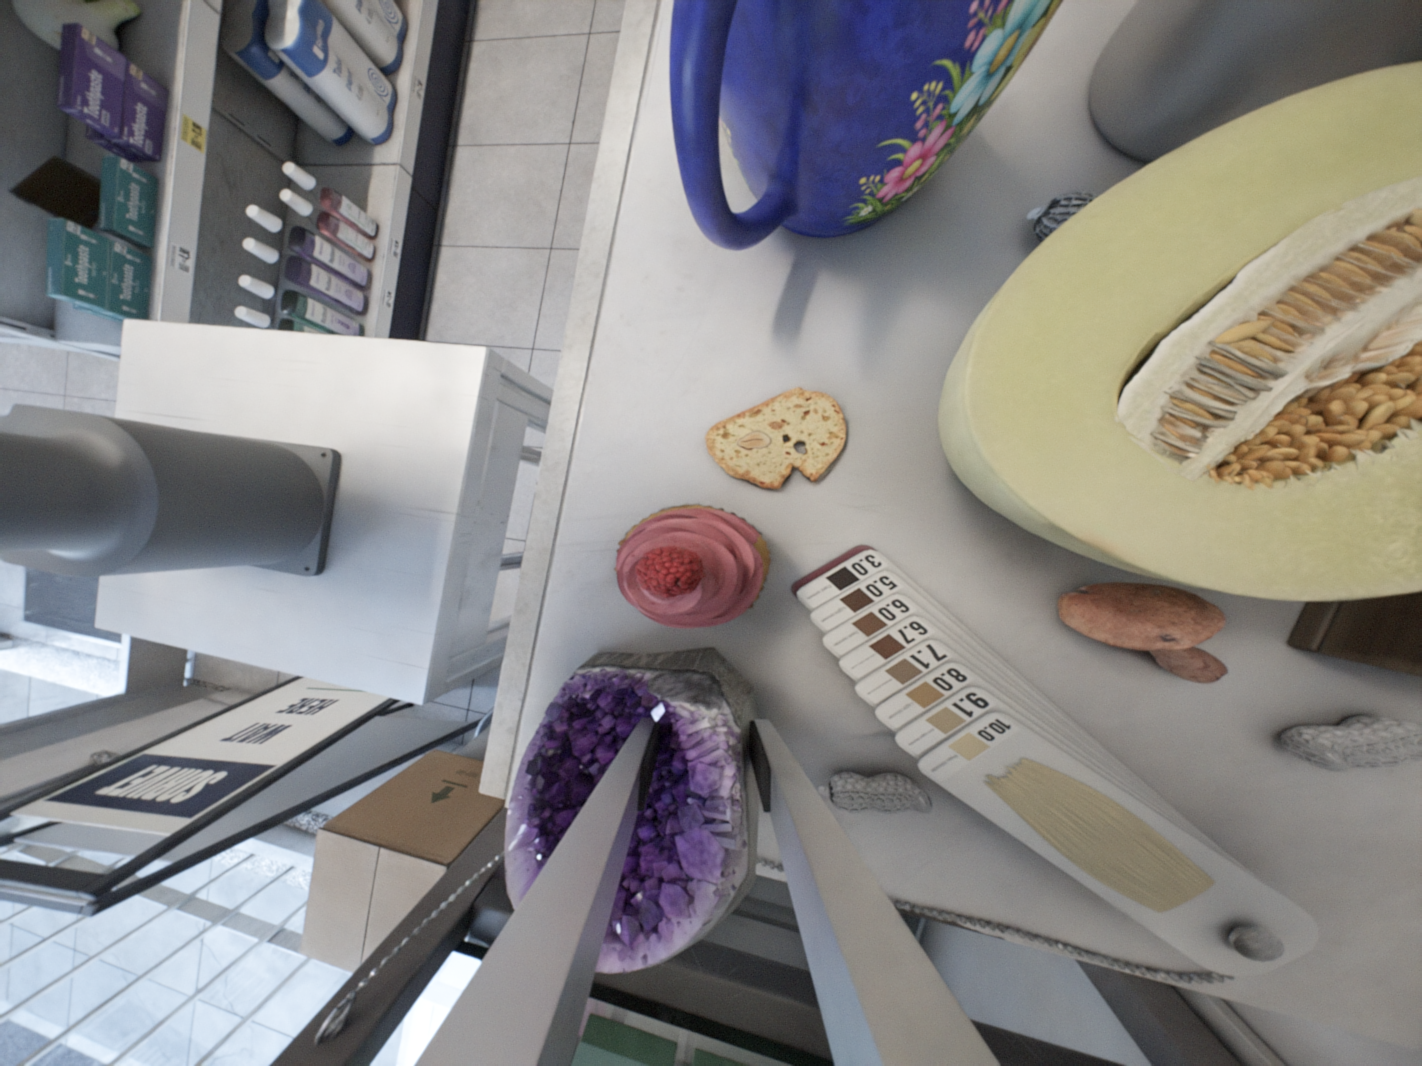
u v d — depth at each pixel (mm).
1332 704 133
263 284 799
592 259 169
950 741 134
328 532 257
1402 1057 147
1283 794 137
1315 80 103
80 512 173
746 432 155
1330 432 78
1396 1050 149
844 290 151
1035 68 137
